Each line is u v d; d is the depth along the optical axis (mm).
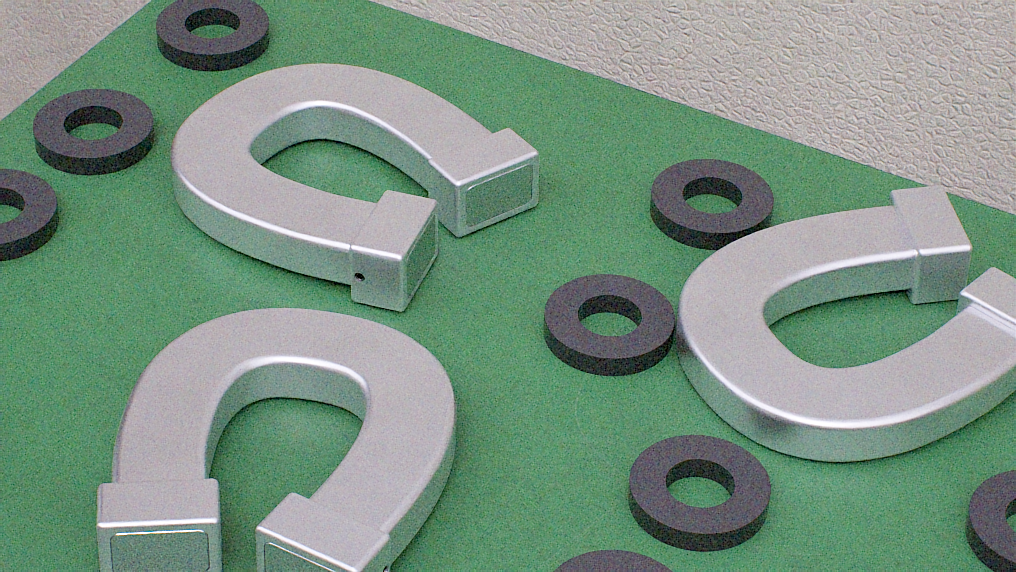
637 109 924
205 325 786
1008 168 894
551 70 943
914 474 770
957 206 883
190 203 849
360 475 731
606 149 903
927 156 910
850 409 765
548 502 754
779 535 746
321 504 715
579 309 818
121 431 743
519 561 734
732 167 883
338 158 892
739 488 750
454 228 854
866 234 833
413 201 831
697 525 737
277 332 785
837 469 770
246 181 847
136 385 761
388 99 889
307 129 893
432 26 964
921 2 872
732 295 808
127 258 842
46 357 799
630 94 932
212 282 833
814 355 814
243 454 766
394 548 721
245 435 773
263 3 973
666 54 944
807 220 839
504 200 859
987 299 801
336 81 898
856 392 771
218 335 782
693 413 789
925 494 763
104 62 937
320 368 774
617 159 898
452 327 819
